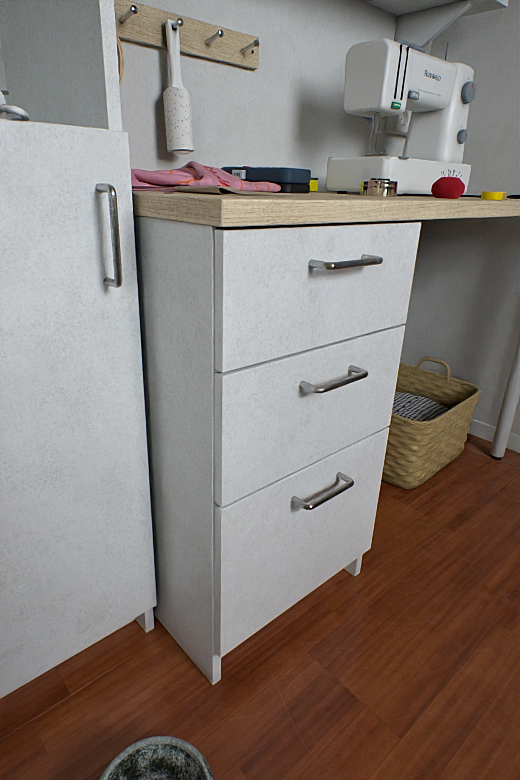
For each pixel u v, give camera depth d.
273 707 0.779
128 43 0.914
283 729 0.748
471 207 0.829
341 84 1.296
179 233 0.578
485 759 0.718
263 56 1.114
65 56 0.619
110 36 0.551
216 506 0.667
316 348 0.696
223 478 0.641
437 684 0.824
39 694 0.787
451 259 1.597
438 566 1.083
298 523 0.797
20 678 0.719
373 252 0.705
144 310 0.686
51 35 0.634
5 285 0.541
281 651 0.873
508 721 0.770
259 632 0.909
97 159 0.564
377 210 0.662
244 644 0.884
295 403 0.693
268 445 0.682
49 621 0.722
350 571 1.052
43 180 0.534
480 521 1.236
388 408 0.878
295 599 0.868
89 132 0.550
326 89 1.267
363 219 0.649
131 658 0.851
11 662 0.700
